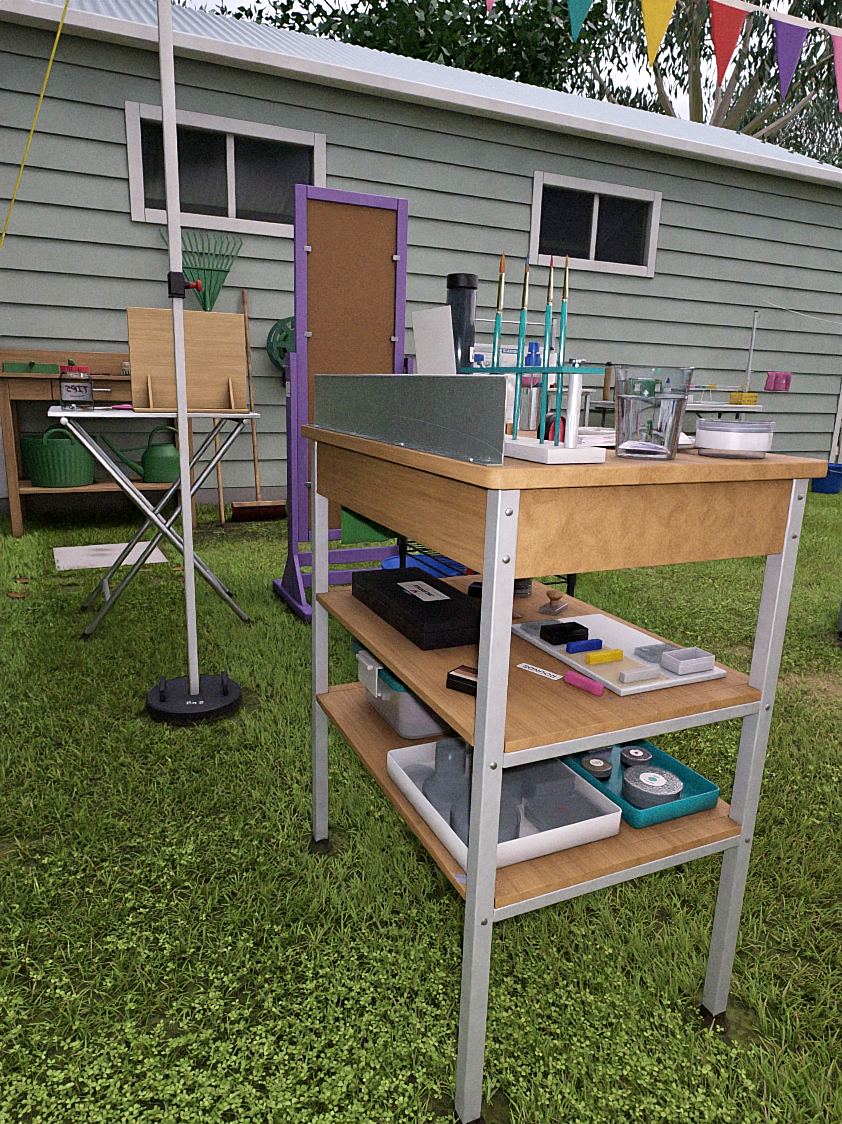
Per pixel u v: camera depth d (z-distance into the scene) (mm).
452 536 727
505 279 4871
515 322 4837
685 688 843
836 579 3282
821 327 6162
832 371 6332
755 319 5513
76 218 3804
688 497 730
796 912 1173
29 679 1960
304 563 2649
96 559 3246
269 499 4554
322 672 1214
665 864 840
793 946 1101
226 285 4168
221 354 2263
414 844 1296
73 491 3686
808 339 6138
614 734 760
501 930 1092
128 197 3877
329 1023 946
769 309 5891
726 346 5781
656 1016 941
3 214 3671
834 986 1021
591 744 749
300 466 2562
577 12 1843
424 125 4424
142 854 1256
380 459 887
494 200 4725
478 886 730
